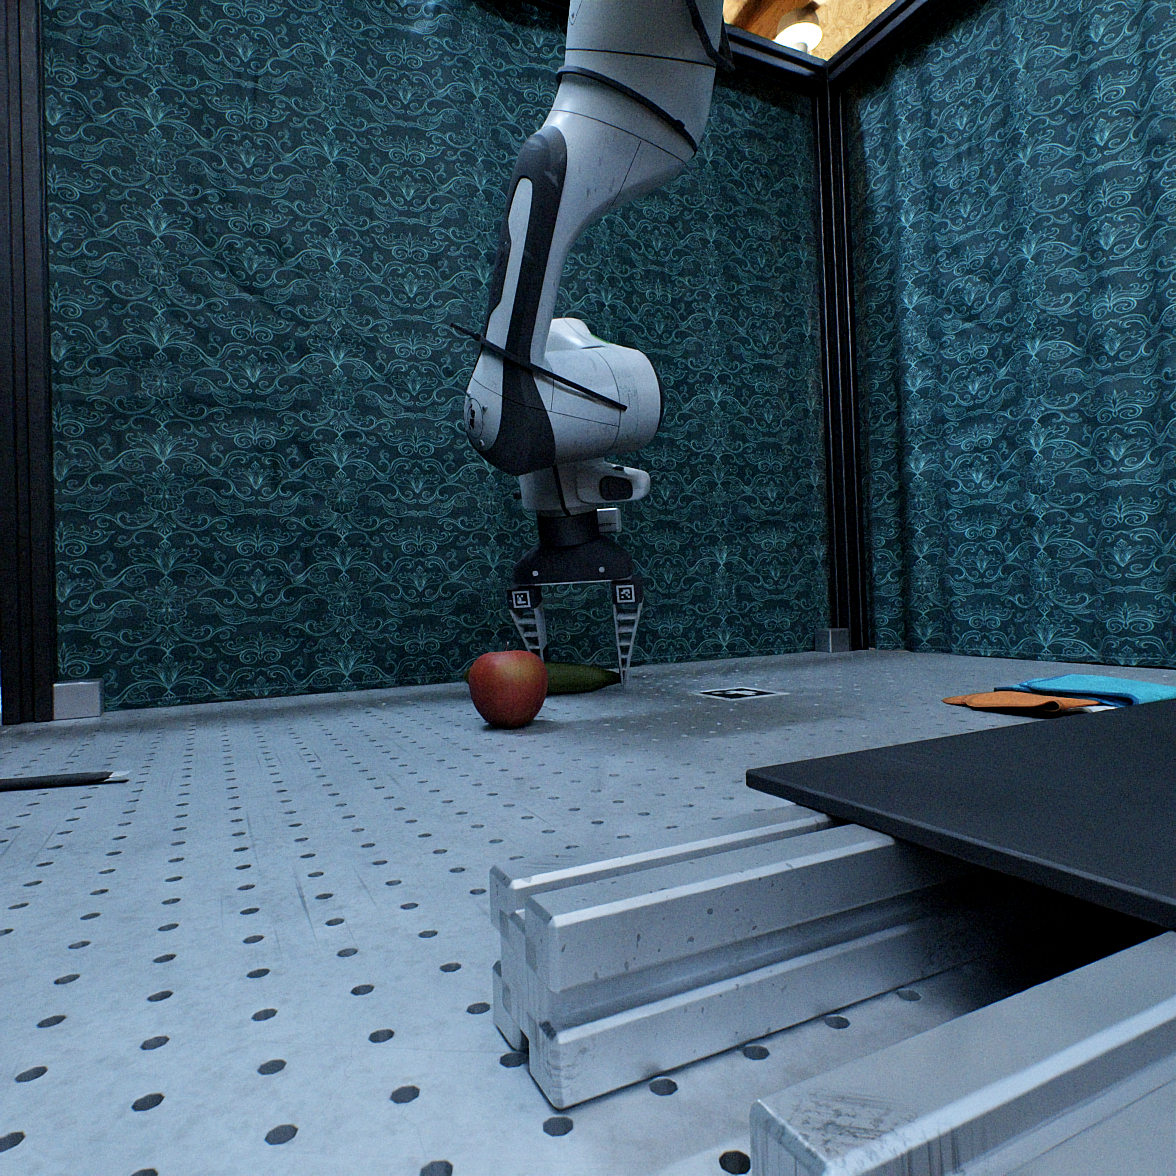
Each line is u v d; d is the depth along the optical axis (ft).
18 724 2.440
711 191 3.933
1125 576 2.976
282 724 2.244
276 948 0.791
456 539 3.257
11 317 2.455
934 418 3.757
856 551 4.066
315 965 0.751
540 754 1.701
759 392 4.015
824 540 4.187
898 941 0.666
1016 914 0.736
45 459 2.483
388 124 3.223
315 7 3.078
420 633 3.203
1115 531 2.996
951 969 0.701
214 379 2.892
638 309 3.753
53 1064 0.602
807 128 4.263
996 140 3.424
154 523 2.769
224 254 2.916
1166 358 2.829
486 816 1.238
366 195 3.171
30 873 1.043
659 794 1.344
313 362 3.028
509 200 1.901
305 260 3.025
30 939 0.833
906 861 0.673
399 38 3.248
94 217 2.708
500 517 3.348
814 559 4.138
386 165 3.214
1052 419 3.205
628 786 1.396
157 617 2.762
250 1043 0.622
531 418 1.990
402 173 3.237
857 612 4.069
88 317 2.686
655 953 0.558
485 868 1.002
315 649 3.010
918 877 0.679
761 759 1.577
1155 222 2.860
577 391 2.065
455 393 3.267
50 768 1.732
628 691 2.713
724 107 3.985
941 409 3.692
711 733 1.877
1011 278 3.371
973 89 3.525
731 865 0.614
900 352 3.889
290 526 2.998
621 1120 0.516
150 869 1.042
